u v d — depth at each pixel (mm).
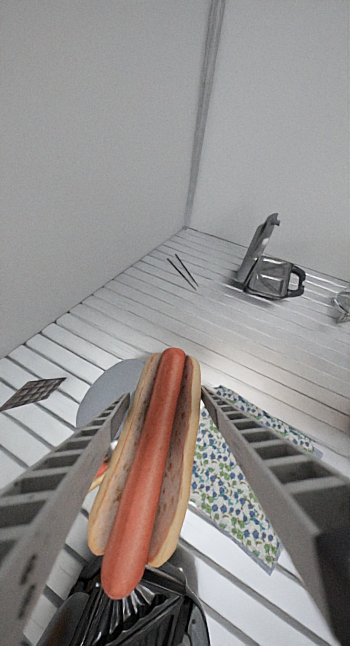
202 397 115
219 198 589
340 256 574
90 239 402
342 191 432
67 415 365
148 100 309
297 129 377
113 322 489
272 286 540
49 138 239
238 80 356
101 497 76
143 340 466
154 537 72
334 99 325
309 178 439
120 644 200
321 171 418
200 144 471
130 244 533
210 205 627
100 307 513
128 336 470
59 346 442
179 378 110
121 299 534
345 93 314
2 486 303
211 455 342
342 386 435
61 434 347
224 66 349
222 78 363
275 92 348
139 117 316
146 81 288
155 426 92
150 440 88
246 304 555
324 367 459
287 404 408
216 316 523
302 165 424
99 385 260
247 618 248
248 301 562
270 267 591
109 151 312
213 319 517
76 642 197
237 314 532
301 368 453
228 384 419
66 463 56
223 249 699
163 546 66
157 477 80
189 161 506
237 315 530
